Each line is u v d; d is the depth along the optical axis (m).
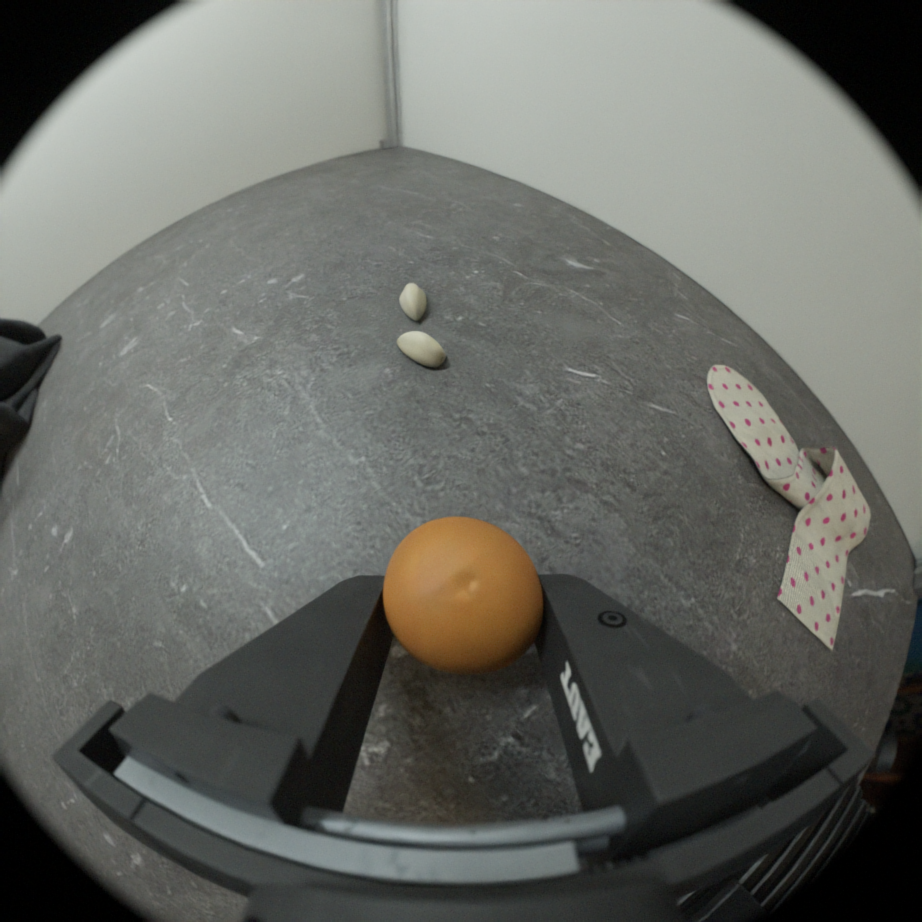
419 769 0.098
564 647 0.075
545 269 0.234
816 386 0.191
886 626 0.103
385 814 0.088
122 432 0.161
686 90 0.124
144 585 0.121
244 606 0.123
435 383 0.176
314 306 0.208
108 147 0.170
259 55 0.198
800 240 0.140
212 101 0.223
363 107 0.364
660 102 0.151
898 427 0.124
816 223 0.119
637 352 0.195
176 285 0.239
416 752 0.101
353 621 0.083
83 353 0.204
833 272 0.129
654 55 0.115
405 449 0.158
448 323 0.198
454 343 0.190
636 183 0.233
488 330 0.196
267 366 0.182
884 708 0.074
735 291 0.221
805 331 0.179
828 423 0.183
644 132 0.186
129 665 0.102
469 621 0.079
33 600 0.104
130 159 0.211
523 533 0.141
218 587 0.125
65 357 0.206
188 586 0.124
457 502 0.147
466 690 0.113
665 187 0.213
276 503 0.144
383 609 0.101
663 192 0.218
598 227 0.286
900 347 0.101
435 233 0.257
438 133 0.377
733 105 0.106
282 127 0.327
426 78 0.301
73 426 0.164
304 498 0.146
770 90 0.071
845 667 0.098
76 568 0.119
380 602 0.098
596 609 0.086
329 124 0.365
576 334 0.199
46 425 0.165
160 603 0.119
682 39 0.085
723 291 0.232
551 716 0.108
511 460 0.157
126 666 0.102
